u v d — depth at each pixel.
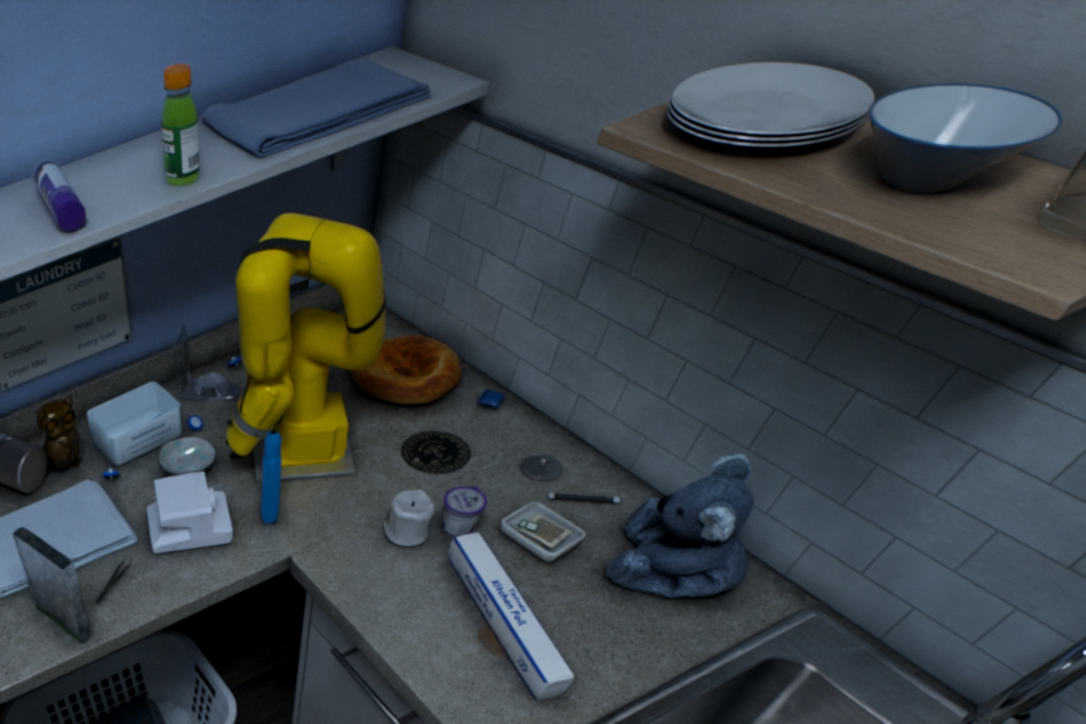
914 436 1.006
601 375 1.378
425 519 1.333
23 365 1.604
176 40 1.303
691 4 1.031
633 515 1.305
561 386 1.464
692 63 1.058
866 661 1.131
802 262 1.035
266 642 2.422
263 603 2.513
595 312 1.337
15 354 1.579
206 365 1.781
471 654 1.235
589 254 1.302
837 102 0.896
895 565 1.088
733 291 1.126
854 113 0.865
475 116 1.382
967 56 0.829
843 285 1.005
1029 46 0.788
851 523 1.116
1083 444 0.869
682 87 0.953
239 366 1.761
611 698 1.157
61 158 1.357
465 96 1.312
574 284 1.350
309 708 1.749
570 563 1.311
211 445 1.572
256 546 1.435
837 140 0.889
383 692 1.391
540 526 1.337
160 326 1.684
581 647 1.214
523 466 1.448
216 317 1.729
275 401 1.329
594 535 1.338
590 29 1.157
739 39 1.000
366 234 1.121
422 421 1.568
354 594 1.338
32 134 1.310
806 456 1.132
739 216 1.085
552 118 1.267
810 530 1.171
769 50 0.977
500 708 1.173
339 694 1.568
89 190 1.290
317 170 1.582
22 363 1.600
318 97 1.327
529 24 1.236
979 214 0.774
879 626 1.141
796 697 1.177
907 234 0.771
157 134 1.381
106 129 1.355
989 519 0.973
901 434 1.017
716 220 1.107
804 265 1.034
